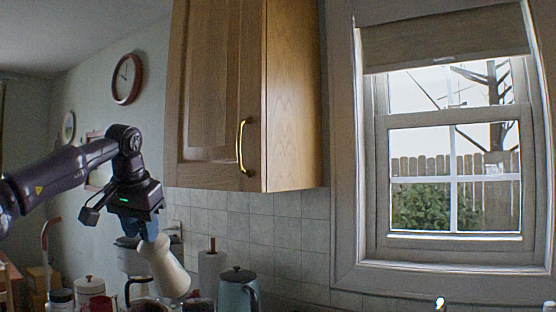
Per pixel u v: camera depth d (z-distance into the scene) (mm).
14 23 1435
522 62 801
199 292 1084
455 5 831
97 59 2025
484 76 5258
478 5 793
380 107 1047
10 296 1299
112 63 1881
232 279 903
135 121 1654
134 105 1674
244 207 1180
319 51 1062
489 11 796
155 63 1596
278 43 855
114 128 478
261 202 1139
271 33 830
